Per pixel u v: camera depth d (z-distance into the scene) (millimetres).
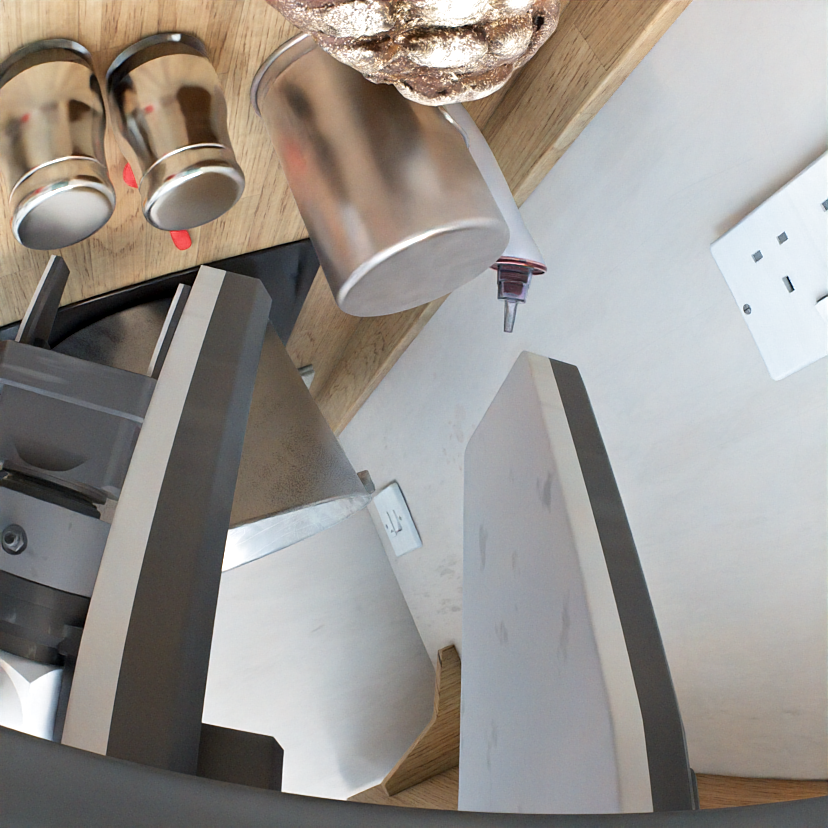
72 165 274
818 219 332
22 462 362
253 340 78
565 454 80
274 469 566
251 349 77
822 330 353
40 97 271
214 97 324
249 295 82
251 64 377
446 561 919
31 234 285
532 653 73
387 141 354
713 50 360
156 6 300
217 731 54
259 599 1034
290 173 386
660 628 574
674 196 432
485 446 100
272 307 719
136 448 60
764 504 441
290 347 862
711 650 522
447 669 963
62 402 379
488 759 75
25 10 258
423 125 362
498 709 76
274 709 994
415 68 286
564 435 83
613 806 52
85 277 515
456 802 771
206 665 50
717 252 404
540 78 472
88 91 288
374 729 1028
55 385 378
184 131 310
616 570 69
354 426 1064
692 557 518
